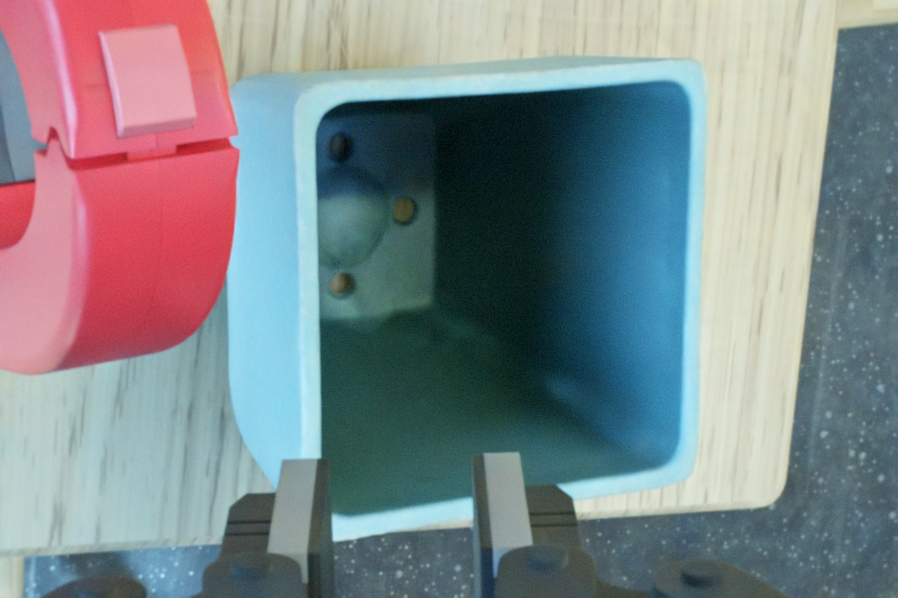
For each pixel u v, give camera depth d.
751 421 0.548
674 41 0.514
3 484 0.462
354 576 1.359
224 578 0.254
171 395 0.475
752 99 0.528
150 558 1.293
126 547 0.478
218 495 0.485
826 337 1.488
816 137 0.539
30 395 0.460
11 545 0.465
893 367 1.520
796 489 1.504
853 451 1.520
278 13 0.467
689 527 1.469
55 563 1.266
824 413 1.501
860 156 1.469
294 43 0.471
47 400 0.462
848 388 1.506
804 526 1.514
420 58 0.485
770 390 0.549
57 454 0.466
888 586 1.561
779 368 0.549
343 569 1.354
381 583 1.369
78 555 1.271
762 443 0.551
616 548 1.445
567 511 0.285
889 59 1.463
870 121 1.467
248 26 0.465
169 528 0.481
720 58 0.521
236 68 0.466
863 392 1.513
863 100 1.460
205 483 0.483
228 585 0.252
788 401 0.552
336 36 0.475
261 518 0.285
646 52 0.511
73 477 0.468
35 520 0.467
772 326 0.545
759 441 0.551
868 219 1.483
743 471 0.550
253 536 0.279
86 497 0.471
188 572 1.306
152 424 0.474
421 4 0.482
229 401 0.481
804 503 1.510
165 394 0.474
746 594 0.247
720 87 0.523
